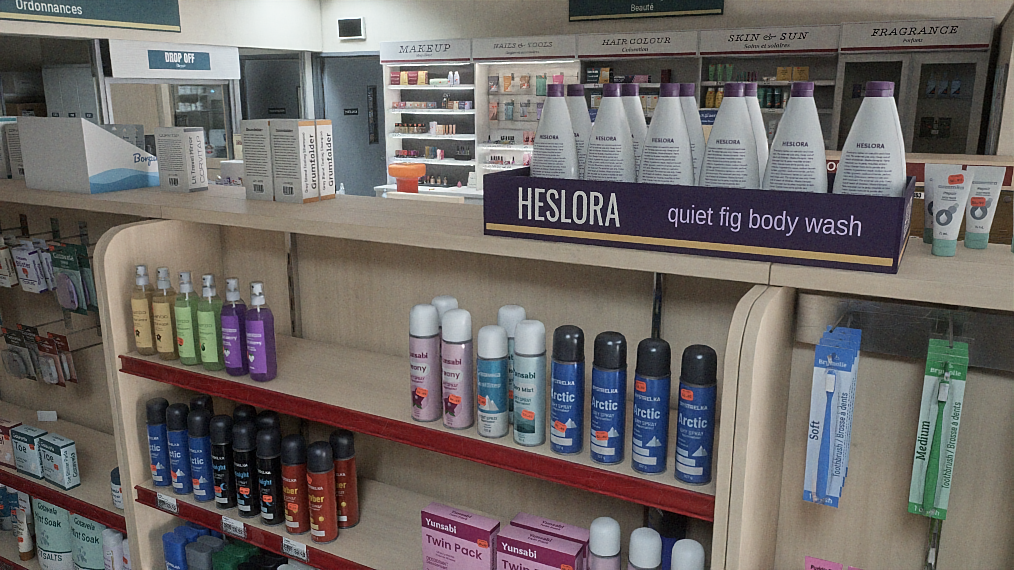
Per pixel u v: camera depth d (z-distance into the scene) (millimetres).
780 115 6079
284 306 1751
